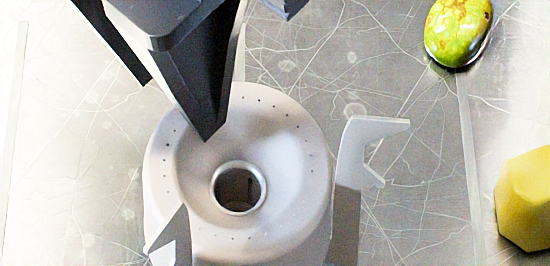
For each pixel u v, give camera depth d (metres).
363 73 0.597
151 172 0.504
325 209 0.500
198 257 0.487
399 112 0.585
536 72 0.599
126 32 0.447
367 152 0.573
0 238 0.545
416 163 0.571
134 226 0.550
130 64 0.530
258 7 0.616
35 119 0.578
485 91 0.593
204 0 0.438
